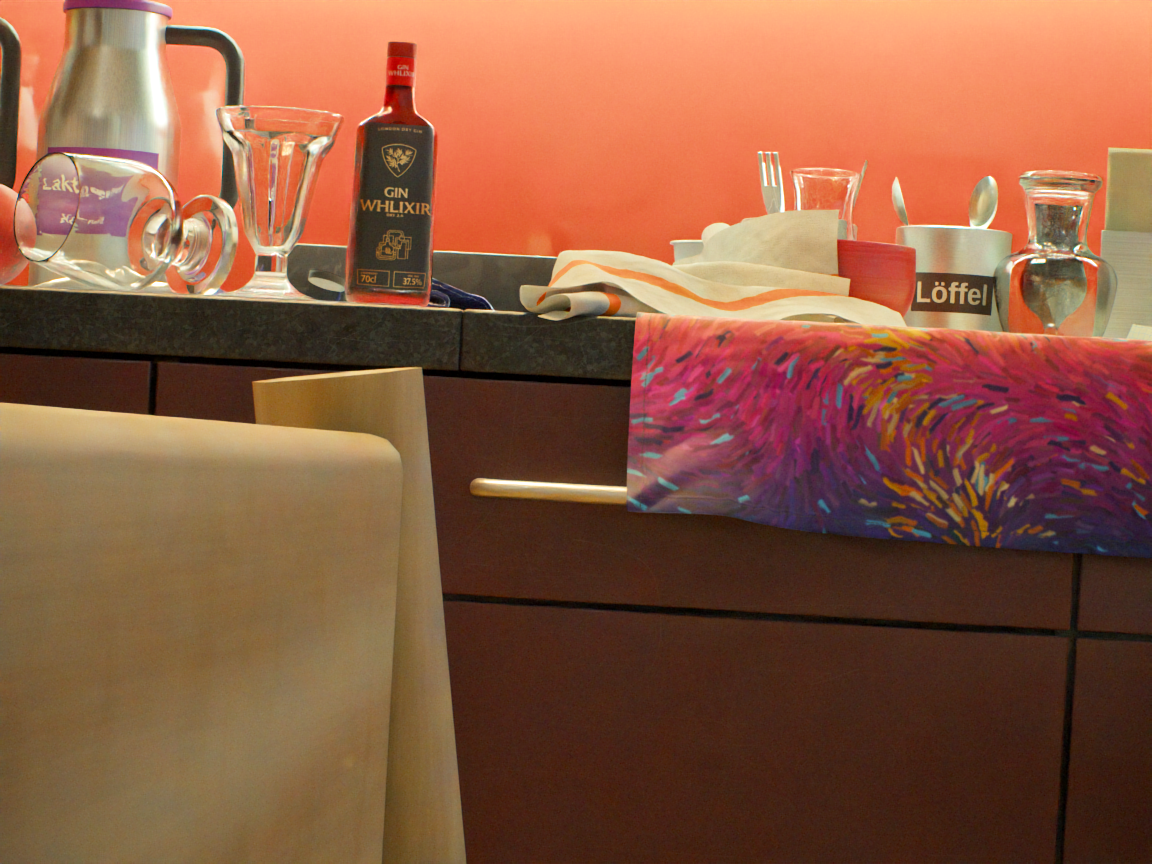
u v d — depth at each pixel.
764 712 2.004
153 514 0.347
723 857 2.004
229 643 0.392
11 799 0.294
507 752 2.018
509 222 2.563
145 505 0.343
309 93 2.579
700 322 2.006
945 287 2.390
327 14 2.579
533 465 2.019
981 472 1.985
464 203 2.566
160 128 2.420
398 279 2.080
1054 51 2.525
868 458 1.990
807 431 1.992
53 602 0.306
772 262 2.213
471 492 1.993
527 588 2.018
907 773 1.995
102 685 0.327
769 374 1.995
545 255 2.560
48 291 2.048
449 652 2.022
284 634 0.429
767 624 2.004
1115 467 1.977
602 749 2.012
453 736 0.548
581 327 2.016
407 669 0.538
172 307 2.040
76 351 2.065
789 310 2.125
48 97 2.431
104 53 2.412
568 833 2.014
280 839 0.434
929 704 1.994
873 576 1.999
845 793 1.998
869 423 1.991
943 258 2.390
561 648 2.016
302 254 2.398
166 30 2.449
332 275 2.138
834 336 1.996
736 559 2.007
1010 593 1.991
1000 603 1.991
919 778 1.994
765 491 1.979
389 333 2.027
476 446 2.023
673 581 2.010
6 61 2.423
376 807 0.520
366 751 0.506
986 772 1.990
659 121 2.553
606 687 2.013
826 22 2.542
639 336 2.005
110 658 0.330
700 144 2.550
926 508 1.987
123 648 0.336
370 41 2.575
